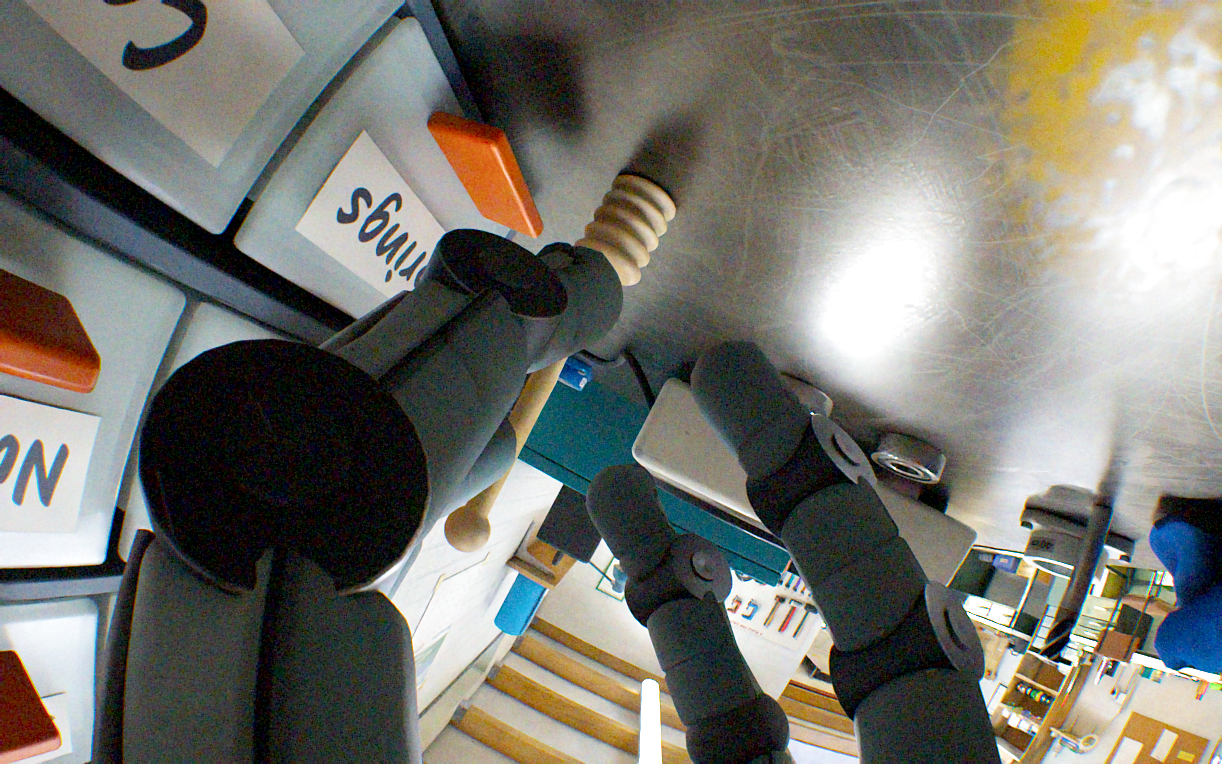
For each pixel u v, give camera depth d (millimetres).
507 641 2687
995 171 62
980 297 94
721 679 73
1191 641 69
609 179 138
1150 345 63
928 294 106
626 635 3606
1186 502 90
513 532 1330
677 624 82
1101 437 104
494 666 2554
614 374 486
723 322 203
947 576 259
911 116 64
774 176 100
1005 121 53
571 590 3710
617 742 2413
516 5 82
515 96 116
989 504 235
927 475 210
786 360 206
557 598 3701
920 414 178
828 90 70
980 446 170
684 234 149
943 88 55
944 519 268
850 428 249
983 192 68
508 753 1896
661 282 197
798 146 87
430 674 1127
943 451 201
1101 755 1487
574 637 3697
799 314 159
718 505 312
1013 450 154
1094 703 1886
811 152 87
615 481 99
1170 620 89
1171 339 57
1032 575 3026
